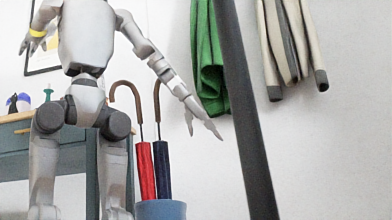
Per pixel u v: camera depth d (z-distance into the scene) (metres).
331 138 1.516
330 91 1.593
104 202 1.309
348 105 1.543
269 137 1.611
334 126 1.531
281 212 1.475
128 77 2.025
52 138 1.343
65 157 1.645
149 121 1.866
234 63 0.511
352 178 1.431
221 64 1.644
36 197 1.249
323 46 1.685
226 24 0.541
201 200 1.612
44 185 1.263
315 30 1.600
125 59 2.084
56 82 2.209
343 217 1.390
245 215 1.521
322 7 1.764
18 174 1.879
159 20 2.105
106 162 1.353
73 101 1.365
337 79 1.603
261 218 0.420
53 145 1.326
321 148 1.515
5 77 2.393
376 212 1.358
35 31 1.664
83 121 1.362
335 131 1.521
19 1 2.660
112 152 1.375
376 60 1.574
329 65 1.640
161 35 2.057
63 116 1.342
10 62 2.433
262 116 1.660
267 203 0.425
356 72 1.585
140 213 1.456
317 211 1.430
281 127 1.609
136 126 1.882
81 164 1.728
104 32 1.524
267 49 1.669
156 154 1.500
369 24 1.647
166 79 1.443
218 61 1.657
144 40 1.492
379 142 1.446
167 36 2.039
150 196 1.465
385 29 1.612
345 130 1.509
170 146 1.768
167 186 1.461
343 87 1.580
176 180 1.690
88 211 1.387
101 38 1.508
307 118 1.584
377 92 1.521
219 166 1.642
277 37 1.640
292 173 1.518
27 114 1.672
